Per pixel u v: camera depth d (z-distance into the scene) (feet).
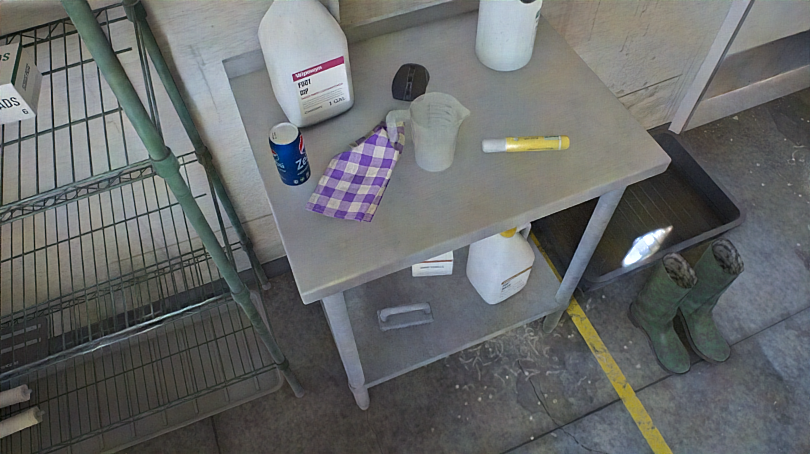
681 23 5.726
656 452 5.297
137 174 4.525
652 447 5.325
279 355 4.758
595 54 5.591
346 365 4.488
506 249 4.820
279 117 3.821
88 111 3.897
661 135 7.096
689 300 5.794
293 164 3.292
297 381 5.441
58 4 3.251
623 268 5.976
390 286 5.524
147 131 2.441
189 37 3.766
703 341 5.759
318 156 3.614
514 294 5.440
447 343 5.177
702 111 7.794
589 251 4.545
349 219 3.331
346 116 3.809
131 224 4.943
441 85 3.957
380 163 3.511
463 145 3.635
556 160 3.547
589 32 5.296
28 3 3.175
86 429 5.536
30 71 2.820
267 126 3.776
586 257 4.626
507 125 3.726
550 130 3.692
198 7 3.624
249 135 3.734
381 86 3.966
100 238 4.925
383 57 4.141
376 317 5.342
